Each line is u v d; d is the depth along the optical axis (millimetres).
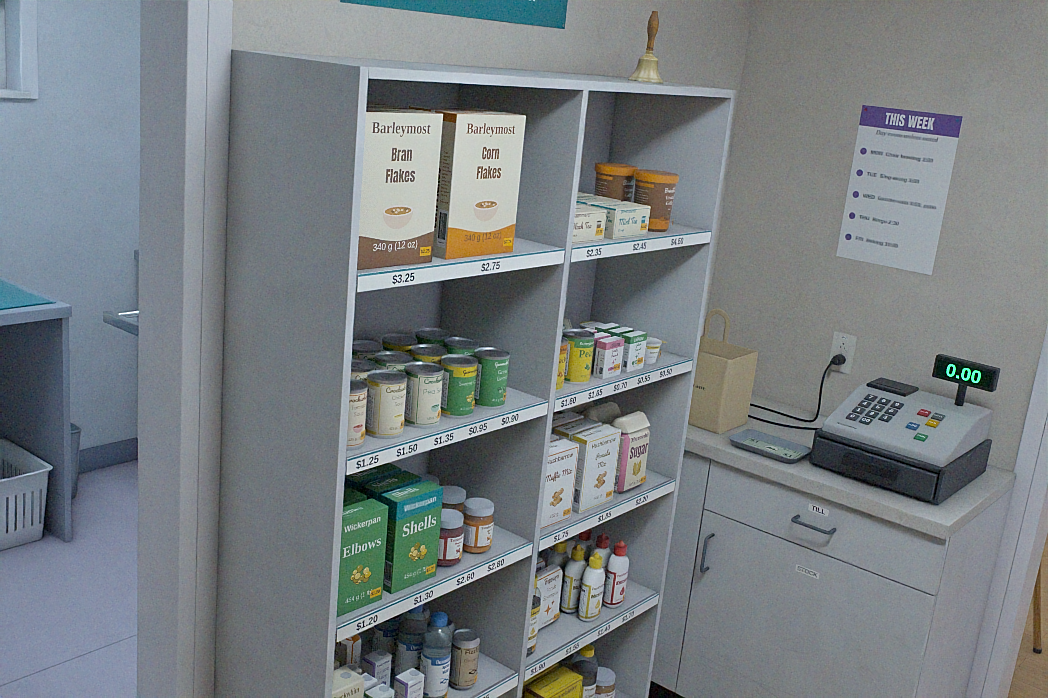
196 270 1998
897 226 3101
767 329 3405
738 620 3008
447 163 2015
